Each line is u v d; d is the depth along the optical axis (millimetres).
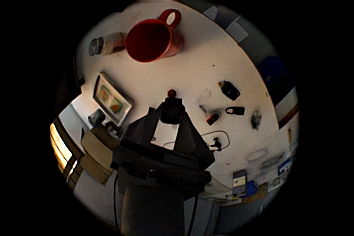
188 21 144
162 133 376
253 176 434
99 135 431
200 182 73
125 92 307
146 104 315
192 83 242
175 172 68
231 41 149
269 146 280
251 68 170
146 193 63
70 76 244
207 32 154
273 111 204
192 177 71
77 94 277
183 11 125
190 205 751
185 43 184
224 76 208
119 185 75
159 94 283
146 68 244
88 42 190
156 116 104
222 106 256
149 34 163
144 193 63
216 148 354
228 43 155
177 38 133
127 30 174
